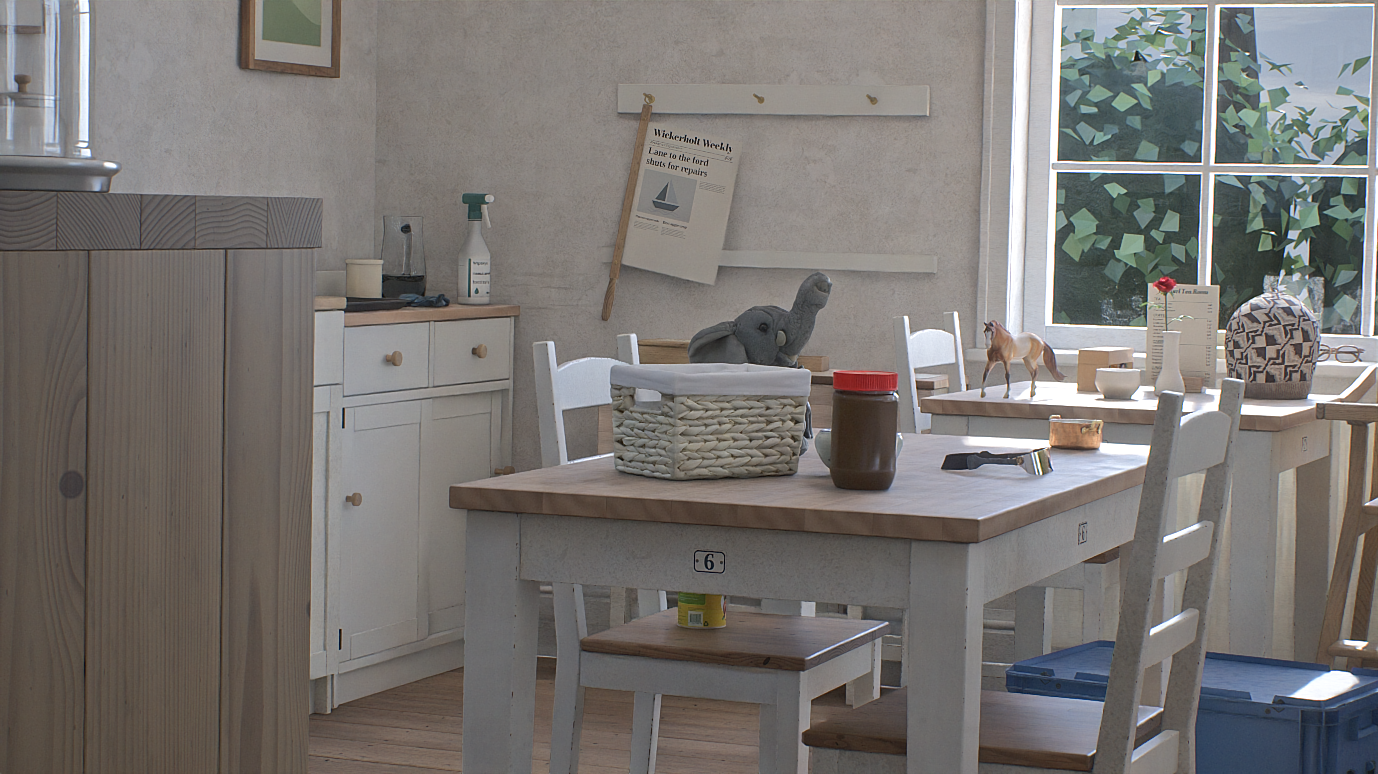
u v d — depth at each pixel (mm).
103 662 1173
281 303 1292
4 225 1098
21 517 1116
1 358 1100
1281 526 6229
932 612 3427
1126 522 4199
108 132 6072
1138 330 6559
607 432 6583
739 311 6809
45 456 1129
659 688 4297
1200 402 5608
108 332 1166
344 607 6274
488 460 6948
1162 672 4445
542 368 4345
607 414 6581
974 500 3596
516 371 7039
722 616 4473
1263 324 5752
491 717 3653
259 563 1285
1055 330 6633
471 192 7061
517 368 7038
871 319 6685
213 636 1251
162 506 1209
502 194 7030
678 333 6871
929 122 6607
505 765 3649
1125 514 4191
